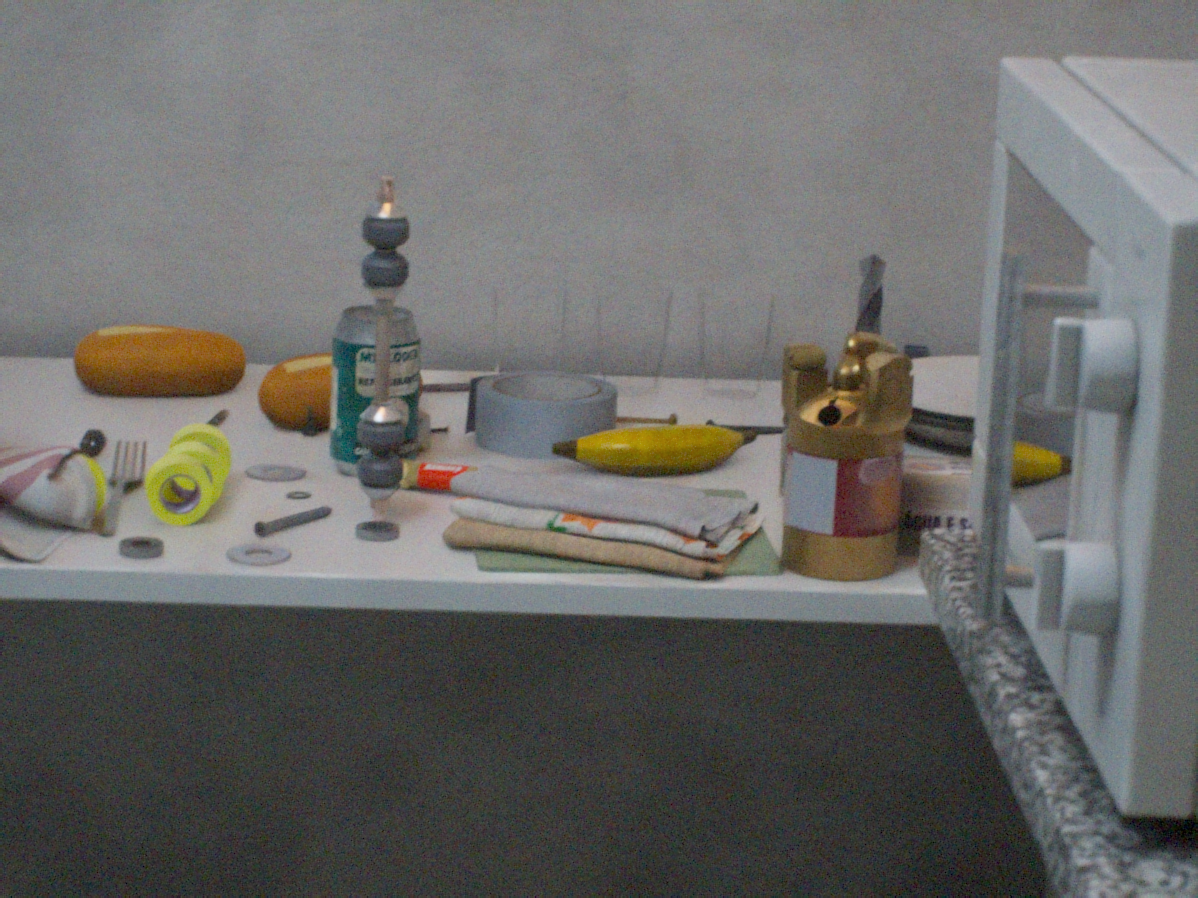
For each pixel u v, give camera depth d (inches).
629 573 93.62
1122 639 57.09
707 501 98.85
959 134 115.67
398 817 120.91
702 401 113.31
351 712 119.87
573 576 93.20
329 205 115.38
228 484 100.81
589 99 114.85
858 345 94.61
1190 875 56.04
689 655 119.86
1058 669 62.85
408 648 119.38
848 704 120.56
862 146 115.63
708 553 93.68
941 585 72.58
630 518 94.79
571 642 119.57
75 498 94.74
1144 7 114.85
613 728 120.42
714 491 101.78
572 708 120.17
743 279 116.60
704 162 115.54
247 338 116.40
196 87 114.21
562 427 104.81
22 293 115.69
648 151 115.37
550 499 95.50
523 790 120.85
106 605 118.54
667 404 112.70
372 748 120.23
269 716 119.78
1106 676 58.35
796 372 92.88
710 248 116.29
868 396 92.28
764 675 120.16
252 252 115.67
